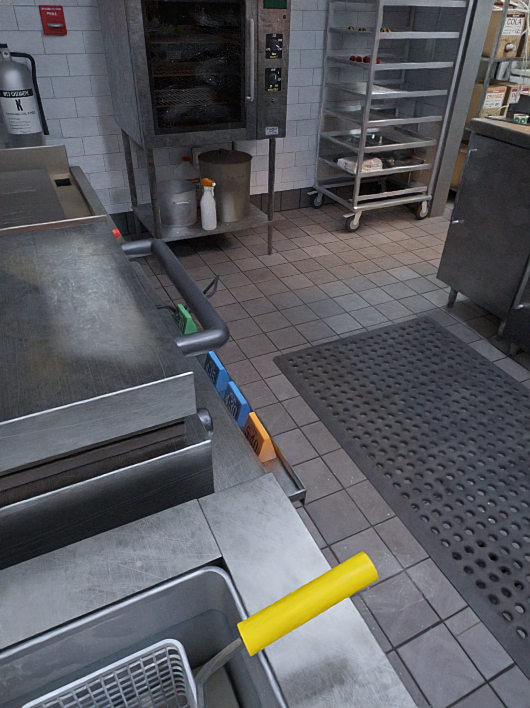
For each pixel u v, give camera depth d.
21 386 0.432
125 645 0.441
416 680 1.187
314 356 2.210
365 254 3.121
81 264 0.623
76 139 2.849
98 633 0.411
